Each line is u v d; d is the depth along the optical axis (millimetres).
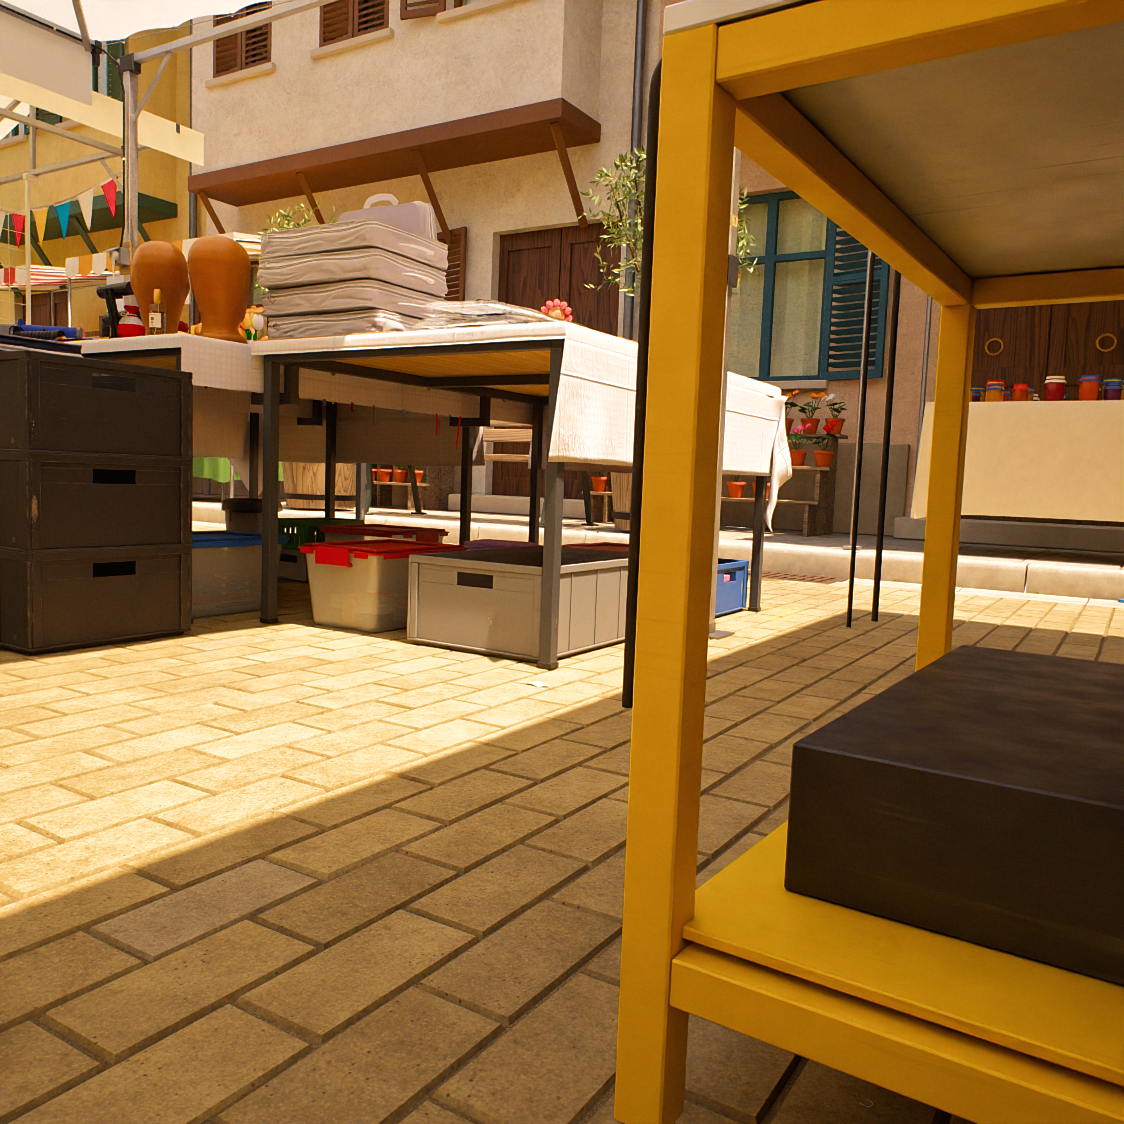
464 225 8101
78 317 11133
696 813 576
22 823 1091
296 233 2439
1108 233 894
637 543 614
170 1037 689
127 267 3895
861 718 692
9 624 2036
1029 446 4489
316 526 3483
